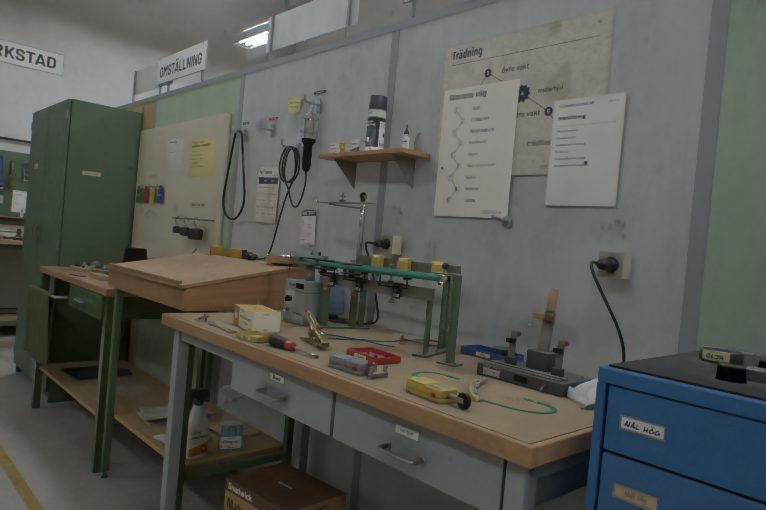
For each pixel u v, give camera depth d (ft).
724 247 4.482
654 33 4.956
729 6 4.541
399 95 7.169
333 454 7.714
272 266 8.063
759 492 2.637
